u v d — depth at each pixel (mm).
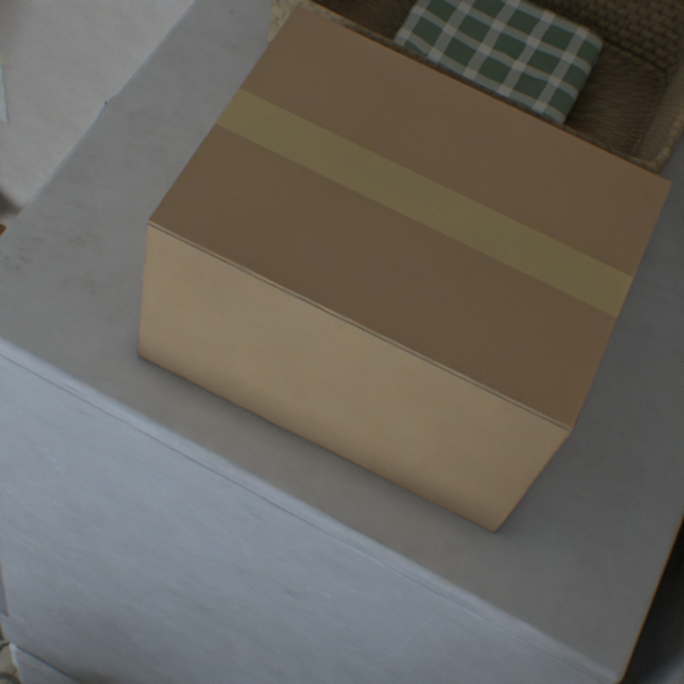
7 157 2067
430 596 950
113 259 1010
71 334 971
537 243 864
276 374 903
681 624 1045
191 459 961
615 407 1024
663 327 1071
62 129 1932
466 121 906
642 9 1165
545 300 842
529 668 968
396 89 909
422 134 893
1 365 987
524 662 963
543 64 1125
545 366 817
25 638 1620
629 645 928
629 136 1160
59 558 1297
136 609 1310
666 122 1045
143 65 1111
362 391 870
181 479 996
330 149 872
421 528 943
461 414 839
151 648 1394
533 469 855
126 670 1513
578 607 935
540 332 829
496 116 913
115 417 967
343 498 944
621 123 1166
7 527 1297
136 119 1081
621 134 1159
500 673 1001
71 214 1023
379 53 923
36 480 1150
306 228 837
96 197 1035
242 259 816
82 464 1068
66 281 993
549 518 966
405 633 1027
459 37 1124
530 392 806
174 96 1100
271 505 956
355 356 839
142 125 1079
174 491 1021
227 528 1030
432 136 894
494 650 972
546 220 875
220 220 828
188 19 1145
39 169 2050
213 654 1307
